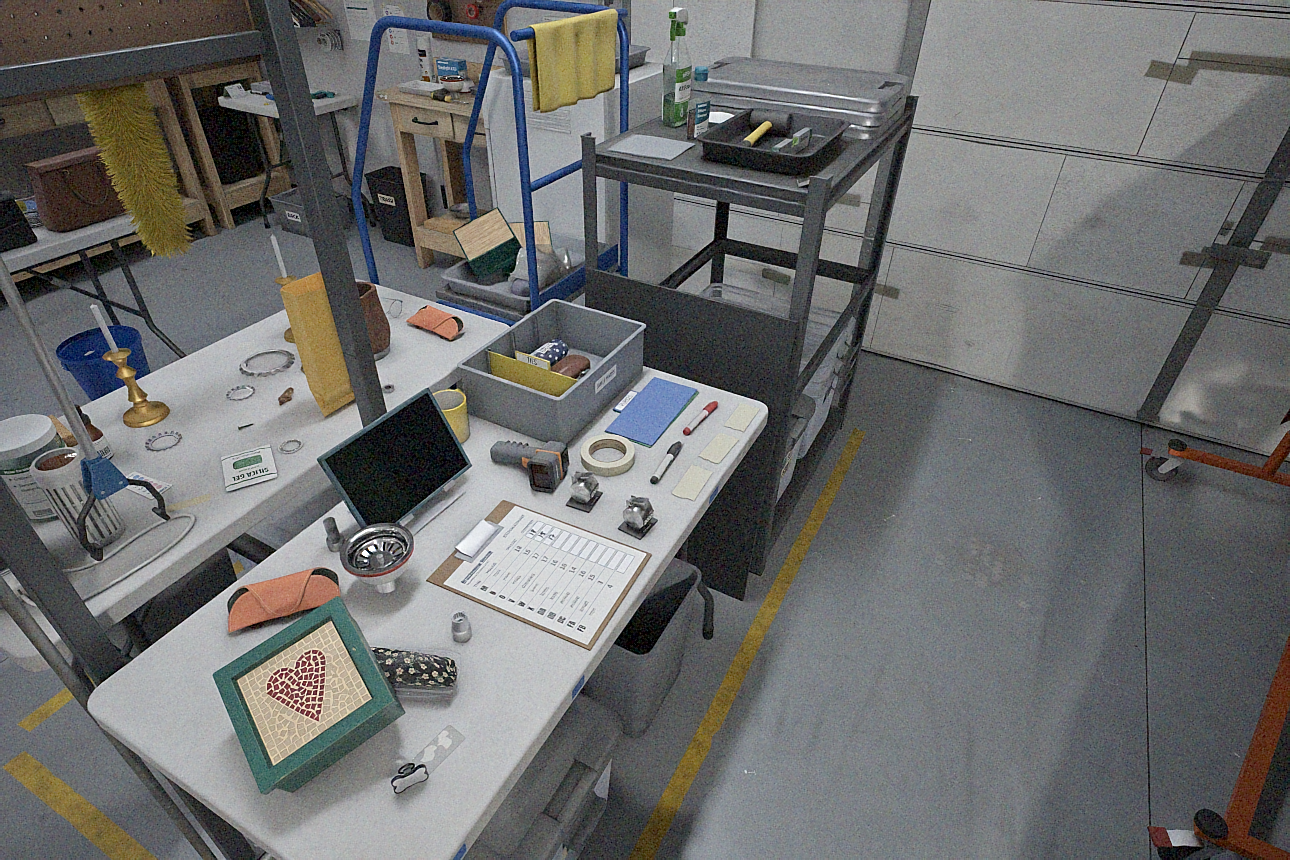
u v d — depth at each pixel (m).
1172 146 2.408
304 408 1.624
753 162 1.643
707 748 1.778
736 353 1.806
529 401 1.496
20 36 0.847
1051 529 2.428
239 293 3.674
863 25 2.687
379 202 4.095
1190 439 2.856
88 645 1.080
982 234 2.835
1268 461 2.435
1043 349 2.952
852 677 1.950
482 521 1.325
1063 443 2.816
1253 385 2.661
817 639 2.047
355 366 1.396
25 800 1.641
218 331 3.360
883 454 2.734
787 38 2.835
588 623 1.161
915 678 1.952
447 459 1.391
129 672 1.075
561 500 1.399
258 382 1.704
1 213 2.217
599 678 1.689
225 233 4.291
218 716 1.022
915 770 1.746
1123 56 2.347
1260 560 2.335
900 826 1.640
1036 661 2.004
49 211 2.339
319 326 1.476
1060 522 2.456
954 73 2.595
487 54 2.113
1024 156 2.628
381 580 1.153
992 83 2.556
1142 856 1.600
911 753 1.780
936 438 2.823
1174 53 2.283
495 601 1.192
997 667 1.986
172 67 0.967
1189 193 2.451
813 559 2.293
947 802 1.686
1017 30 2.444
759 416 1.640
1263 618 2.144
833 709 1.872
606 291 1.911
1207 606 2.176
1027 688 1.935
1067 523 2.453
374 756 0.981
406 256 4.086
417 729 1.013
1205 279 2.560
